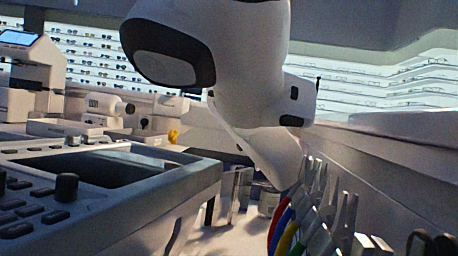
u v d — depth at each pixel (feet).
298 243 0.786
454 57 8.919
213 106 1.610
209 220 1.628
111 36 12.632
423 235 0.316
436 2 8.536
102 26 12.605
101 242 0.628
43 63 4.324
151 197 0.798
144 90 13.070
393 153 0.782
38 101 4.547
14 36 4.174
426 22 8.925
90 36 13.247
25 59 4.056
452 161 0.542
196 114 3.050
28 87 4.440
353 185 1.171
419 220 0.685
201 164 1.221
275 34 0.893
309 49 11.827
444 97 9.031
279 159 1.274
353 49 11.660
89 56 12.780
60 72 4.715
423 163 0.634
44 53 4.284
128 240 0.729
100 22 12.600
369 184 1.017
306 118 1.186
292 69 12.475
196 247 1.377
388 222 0.833
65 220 0.556
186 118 3.062
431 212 0.645
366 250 0.454
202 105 4.914
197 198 1.146
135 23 0.949
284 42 0.957
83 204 0.641
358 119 1.050
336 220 0.626
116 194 0.717
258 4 0.811
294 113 1.178
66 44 12.963
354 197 0.617
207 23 0.881
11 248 0.433
